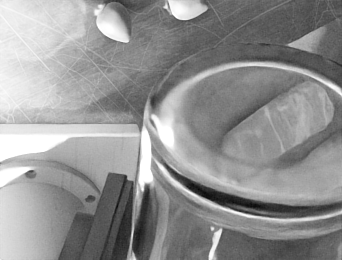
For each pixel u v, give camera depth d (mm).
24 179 432
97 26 399
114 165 454
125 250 161
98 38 405
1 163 432
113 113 445
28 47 399
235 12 414
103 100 436
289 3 418
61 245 391
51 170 432
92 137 434
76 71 417
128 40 384
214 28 418
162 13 403
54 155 437
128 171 460
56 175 436
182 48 423
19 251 375
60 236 397
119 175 152
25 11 383
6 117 428
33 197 420
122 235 148
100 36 404
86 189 450
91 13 393
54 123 440
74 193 450
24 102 424
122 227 146
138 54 419
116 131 440
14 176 429
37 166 428
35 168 428
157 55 422
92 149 440
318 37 440
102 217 140
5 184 432
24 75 411
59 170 434
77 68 416
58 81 419
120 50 414
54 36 398
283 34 432
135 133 441
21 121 433
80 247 142
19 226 394
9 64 403
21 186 430
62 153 437
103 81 426
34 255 373
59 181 440
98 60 415
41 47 401
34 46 399
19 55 401
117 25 375
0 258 372
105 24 376
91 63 415
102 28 380
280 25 427
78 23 395
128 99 440
